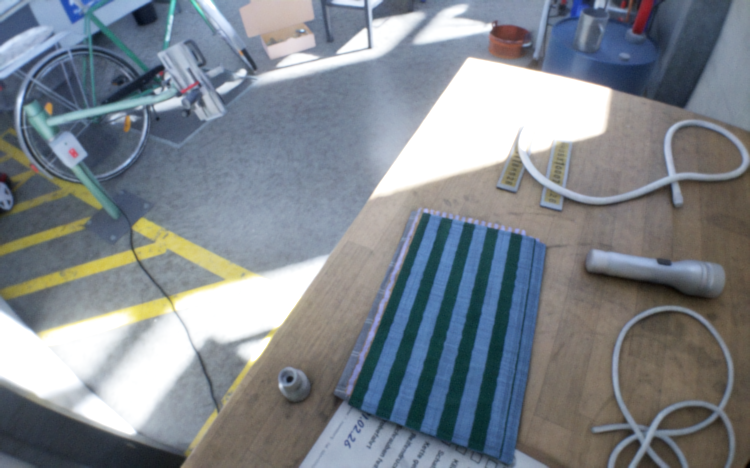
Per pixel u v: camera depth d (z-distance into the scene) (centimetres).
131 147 219.6
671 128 63.0
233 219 175.5
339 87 239.2
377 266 51.1
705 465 32.2
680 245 49.0
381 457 36.5
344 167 191.7
